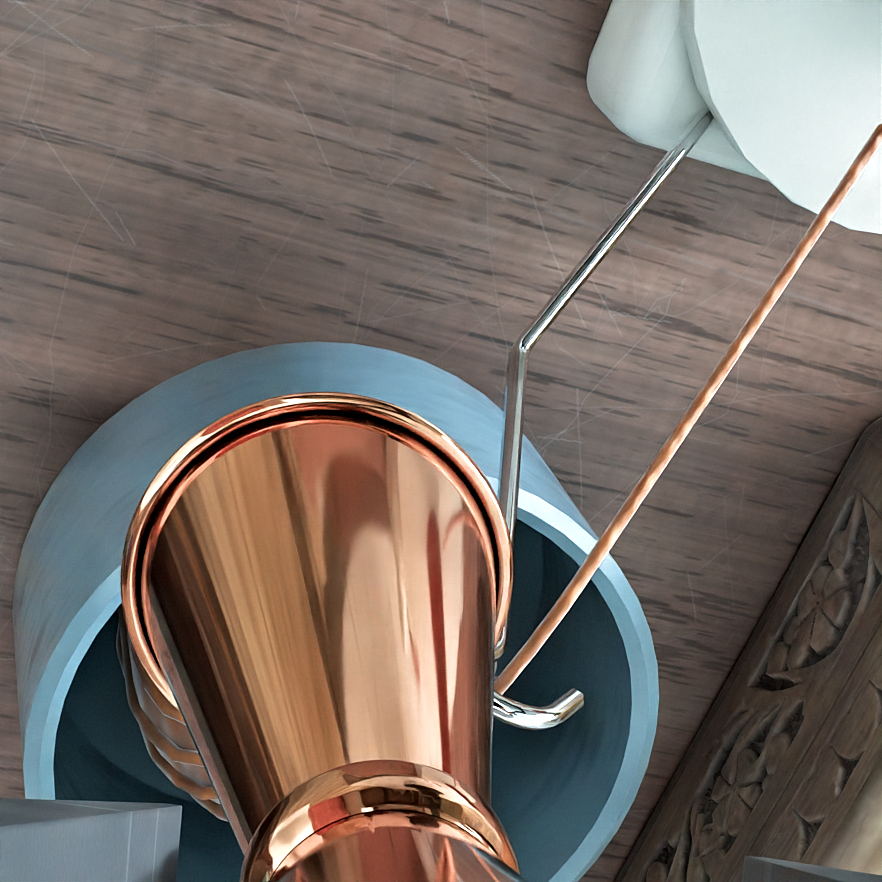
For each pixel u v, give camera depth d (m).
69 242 0.402
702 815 0.476
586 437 0.447
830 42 0.376
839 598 0.452
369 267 0.419
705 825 0.475
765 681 0.470
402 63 0.402
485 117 0.411
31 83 0.387
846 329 0.450
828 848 0.430
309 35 0.395
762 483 0.462
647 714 0.394
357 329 0.424
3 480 0.420
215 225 0.407
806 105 0.380
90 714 0.429
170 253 0.408
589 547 0.375
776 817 0.449
